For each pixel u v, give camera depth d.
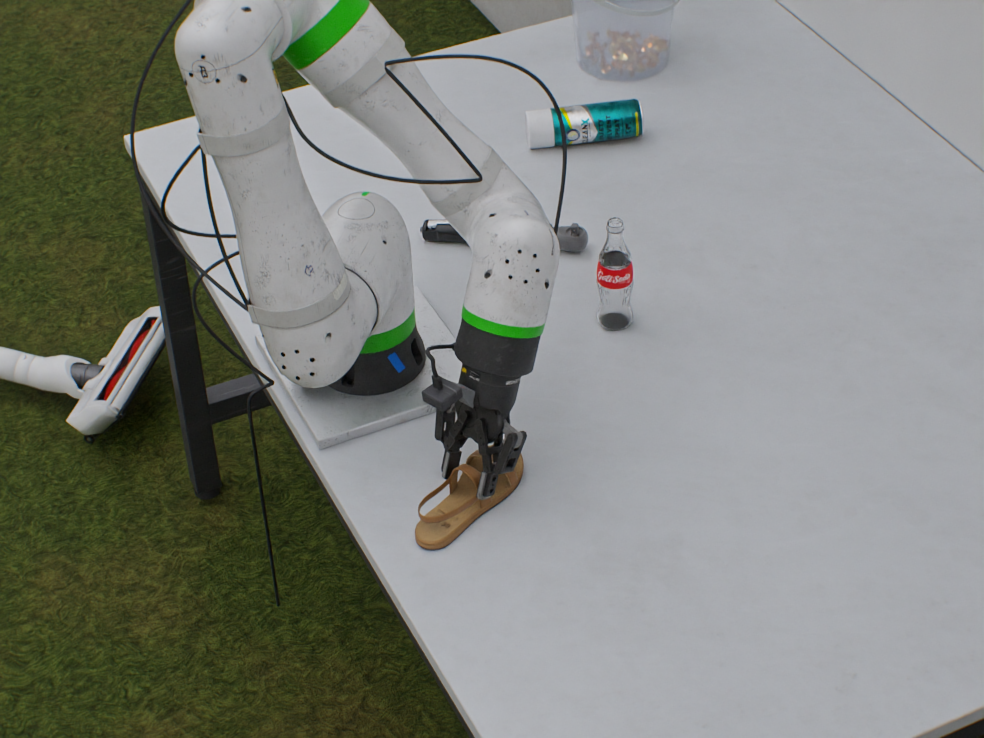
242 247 2.317
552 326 2.753
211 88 2.168
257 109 2.193
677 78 3.266
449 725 3.211
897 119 3.145
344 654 3.344
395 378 2.620
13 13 5.195
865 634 2.274
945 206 2.948
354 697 3.266
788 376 2.648
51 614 3.440
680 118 3.168
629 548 2.403
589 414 2.603
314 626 3.398
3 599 3.473
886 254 2.857
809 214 2.944
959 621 2.282
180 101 4.791
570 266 2.862
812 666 2.239
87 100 4.816
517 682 2.240
